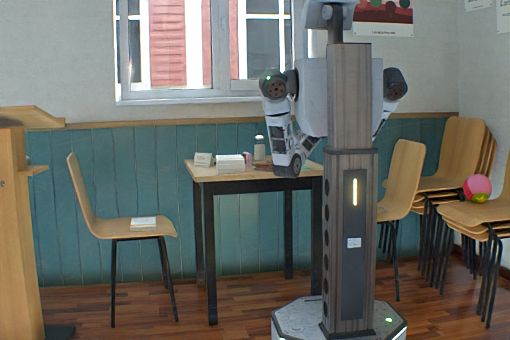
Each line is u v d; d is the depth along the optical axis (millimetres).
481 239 2341
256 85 3176
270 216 3236
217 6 3092
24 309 2130
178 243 3143
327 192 1776
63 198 2975
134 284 3085
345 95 1707
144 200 3071
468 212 2450
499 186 3012
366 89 1712
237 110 3128
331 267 1761
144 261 3115
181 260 3161
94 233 2468
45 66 2876
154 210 3090
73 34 2885
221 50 3108
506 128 2921
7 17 2796
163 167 3070
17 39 2824
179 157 3081
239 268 3238
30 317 2144
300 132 2366
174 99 2989
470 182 2613
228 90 3147
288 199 3069
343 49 1687
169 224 2750
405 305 2673
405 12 3259
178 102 2994
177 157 3079
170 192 3096
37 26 2838
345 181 1725
